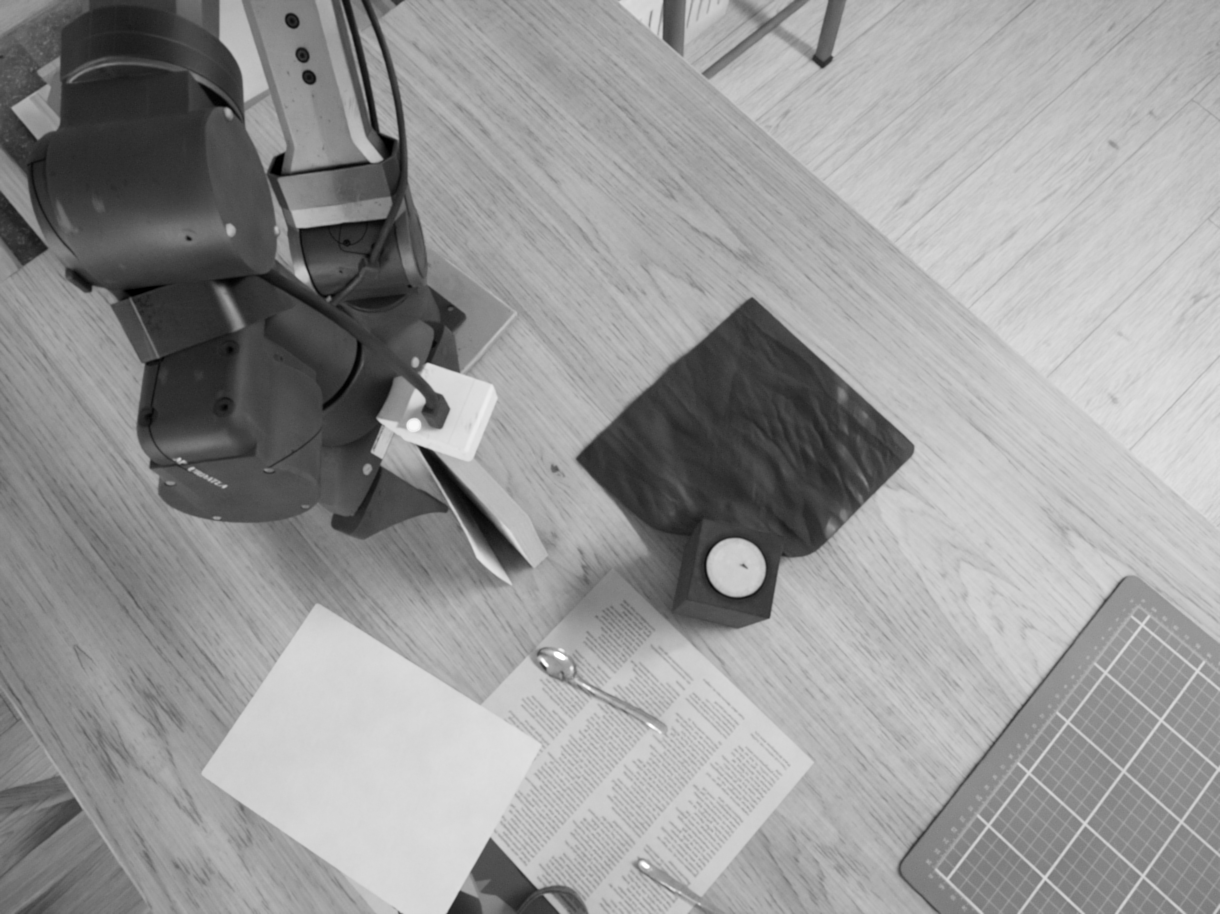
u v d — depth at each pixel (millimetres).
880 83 1640
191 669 603
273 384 301
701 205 710
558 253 697
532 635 608
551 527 631
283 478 296
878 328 676
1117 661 598
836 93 1634
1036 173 1580
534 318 680
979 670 600
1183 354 1474
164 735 590
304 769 582
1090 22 1679
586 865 564
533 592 617
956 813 570
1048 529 629
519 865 565
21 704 596
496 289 688
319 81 468
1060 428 651
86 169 241
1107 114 1617
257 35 454
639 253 697
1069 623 609
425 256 570
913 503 635
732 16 1688
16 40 1674
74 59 253
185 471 281
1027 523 630
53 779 1187
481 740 587
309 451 306
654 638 607
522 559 624
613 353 671
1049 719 587
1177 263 1525
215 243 253
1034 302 1504
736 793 577
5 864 1249
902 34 1673
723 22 1684
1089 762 579
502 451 648
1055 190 1569
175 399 271
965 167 1585
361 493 406
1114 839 565
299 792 578
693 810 574
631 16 766
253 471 288
